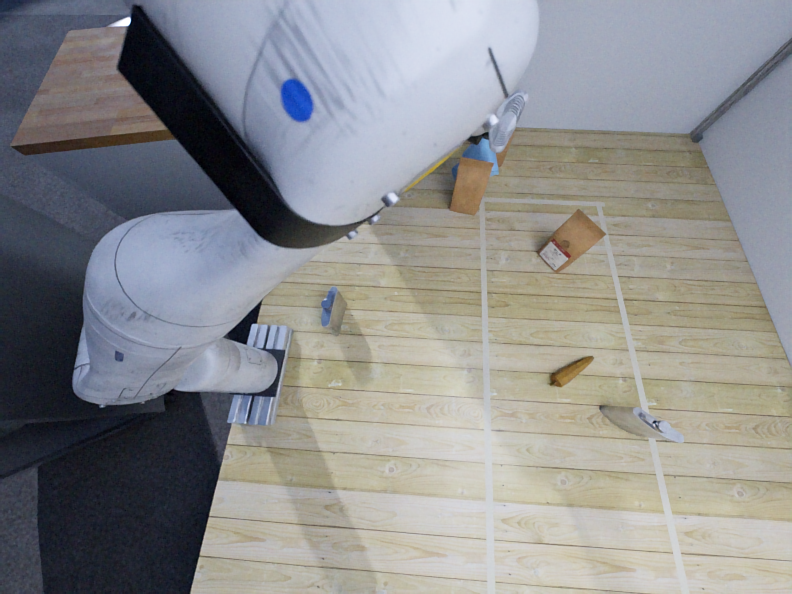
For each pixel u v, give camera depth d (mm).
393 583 506
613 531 528
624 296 692
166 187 1107
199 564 519
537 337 660
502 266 726
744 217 733
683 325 665
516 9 57
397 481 562
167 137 916
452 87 58
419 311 686
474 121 73
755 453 569
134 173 1028
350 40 50
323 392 623
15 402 827
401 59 52
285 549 525
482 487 556
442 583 505
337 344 660
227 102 67
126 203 1159
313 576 511
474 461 572
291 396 621
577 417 598
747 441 577
